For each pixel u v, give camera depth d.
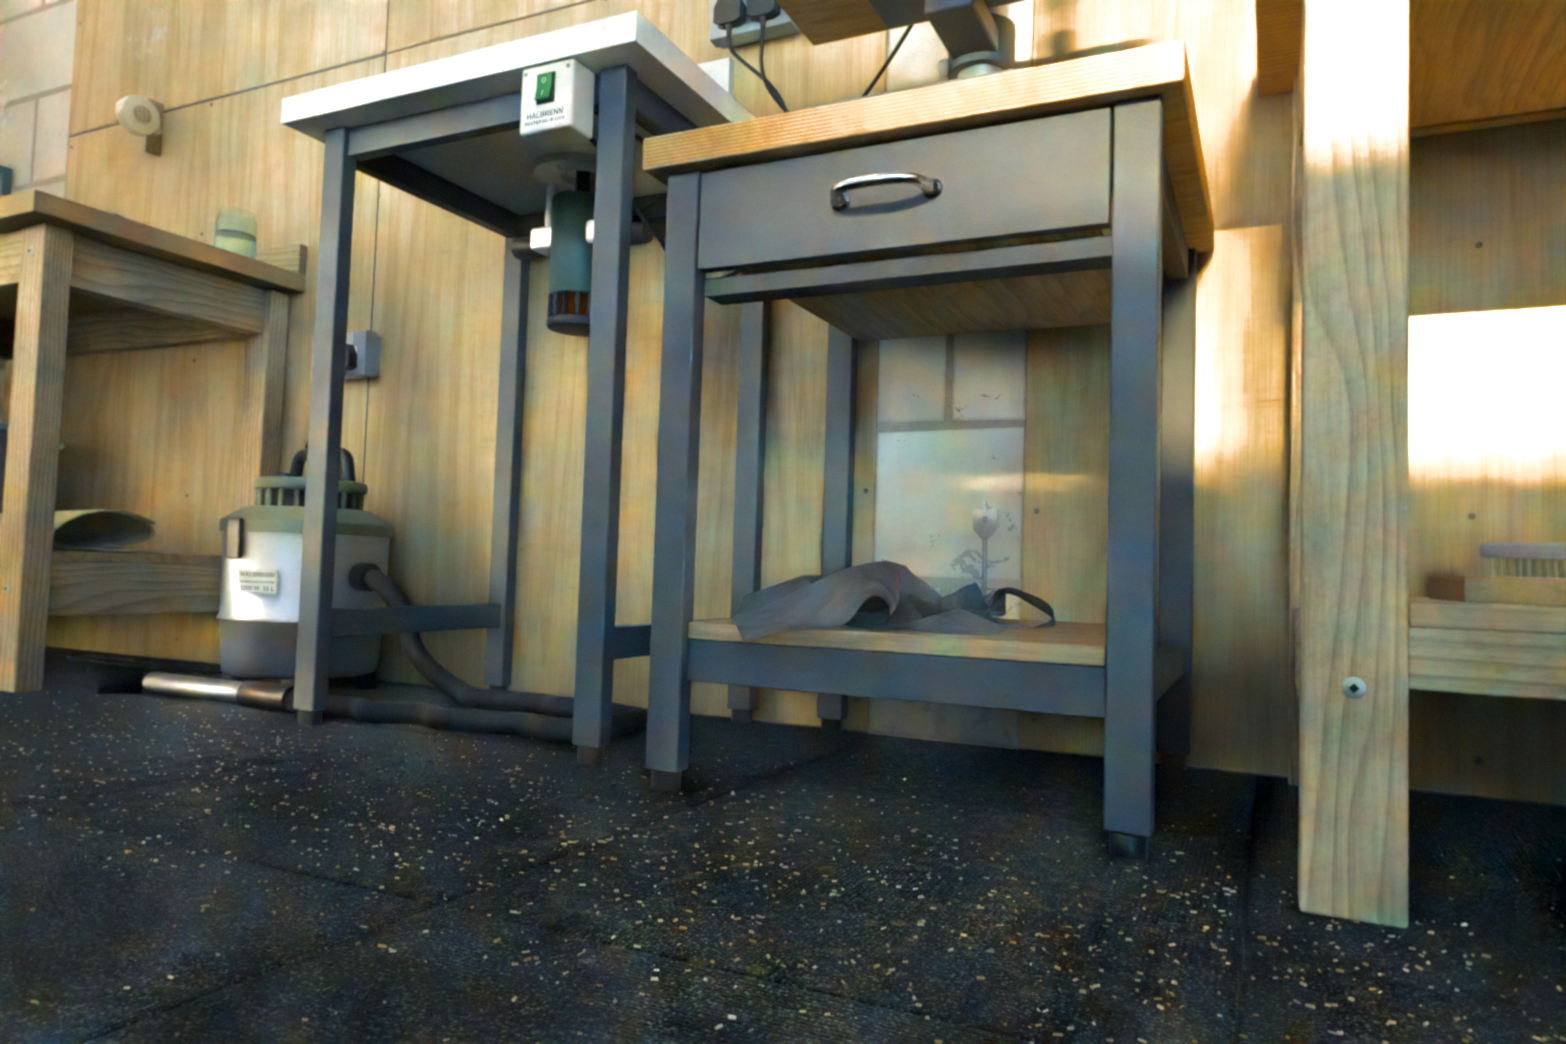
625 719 1.388
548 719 1.327
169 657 2.167
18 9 2.573
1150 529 0.870
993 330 1.362
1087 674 0.897
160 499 2.211
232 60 2.193
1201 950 0.654
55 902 0.675
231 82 2.190
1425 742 1.181
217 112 2.206
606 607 1.198
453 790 1.036
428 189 1.590
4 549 1.649
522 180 1.620
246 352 2.044
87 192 2.397
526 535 1.770
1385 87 0.742
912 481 1.472
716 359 1.625
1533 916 0.743
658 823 0.930
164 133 2.283
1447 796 1.162
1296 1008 0.569
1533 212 1.166
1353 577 0.733
